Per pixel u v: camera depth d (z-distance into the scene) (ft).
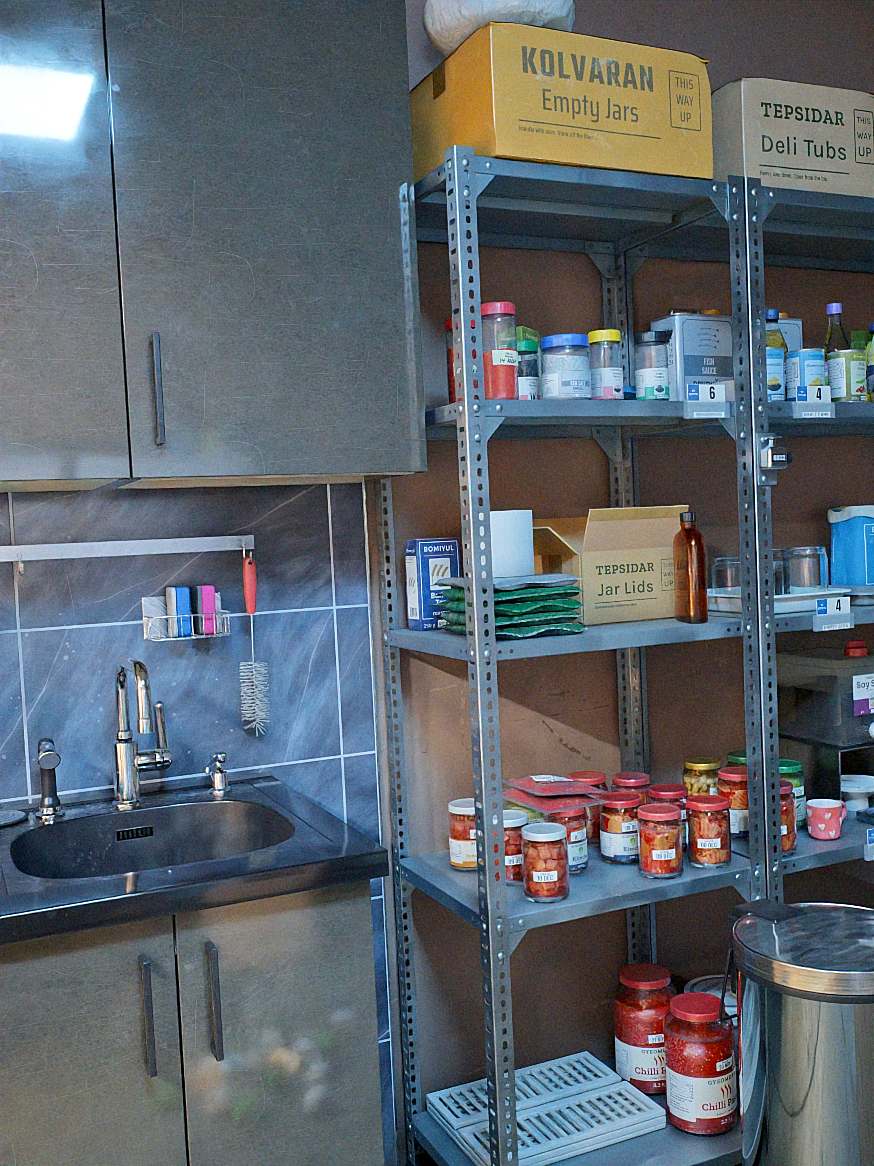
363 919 5.551
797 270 9.094
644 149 6.649
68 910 4.859
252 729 7.297
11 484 5.879
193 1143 5.230
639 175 6.670
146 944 5.115
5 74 5.575
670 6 8.519
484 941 6.450
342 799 7.567
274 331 6.175
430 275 7.763
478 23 6.357
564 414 6.502
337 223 6.307
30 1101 4.926
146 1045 5.128
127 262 5.842
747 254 7.012
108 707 6.918
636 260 8.349
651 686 8.617
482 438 6.280
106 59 5.798
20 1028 4.900
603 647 6.656
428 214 7.330
